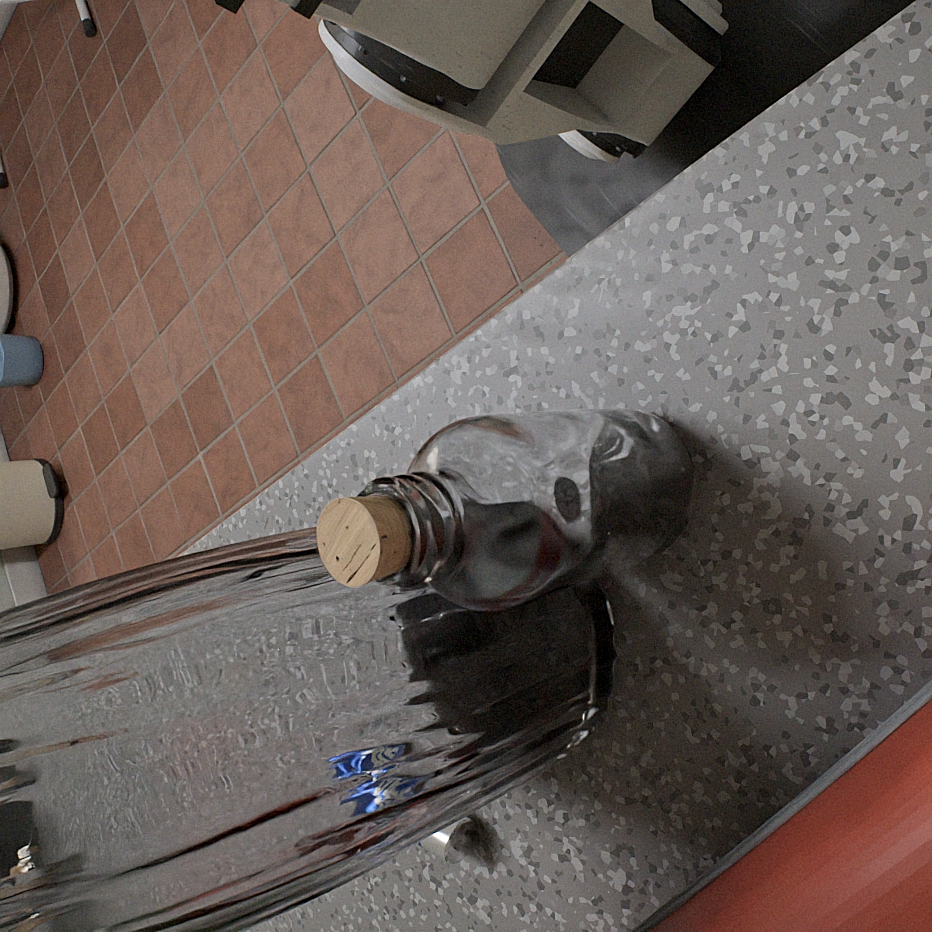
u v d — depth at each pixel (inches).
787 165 7.31
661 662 8.51
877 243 6.91
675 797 8.54
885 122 6.76
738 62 35.96
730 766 8.14
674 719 8.48
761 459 7.70
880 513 7.09
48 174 89.30
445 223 55.39
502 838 10.04
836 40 33.28
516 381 9.33
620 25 30.18
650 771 8.70
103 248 82.76
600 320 8.61
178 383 76.35
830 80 7.00
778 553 7.68
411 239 57.44
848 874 4.41
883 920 4.22
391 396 10.55
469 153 53.71
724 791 8.20
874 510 7.12
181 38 72.13
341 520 5.46
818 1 33.54
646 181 39.22
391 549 5.37
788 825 5.75
